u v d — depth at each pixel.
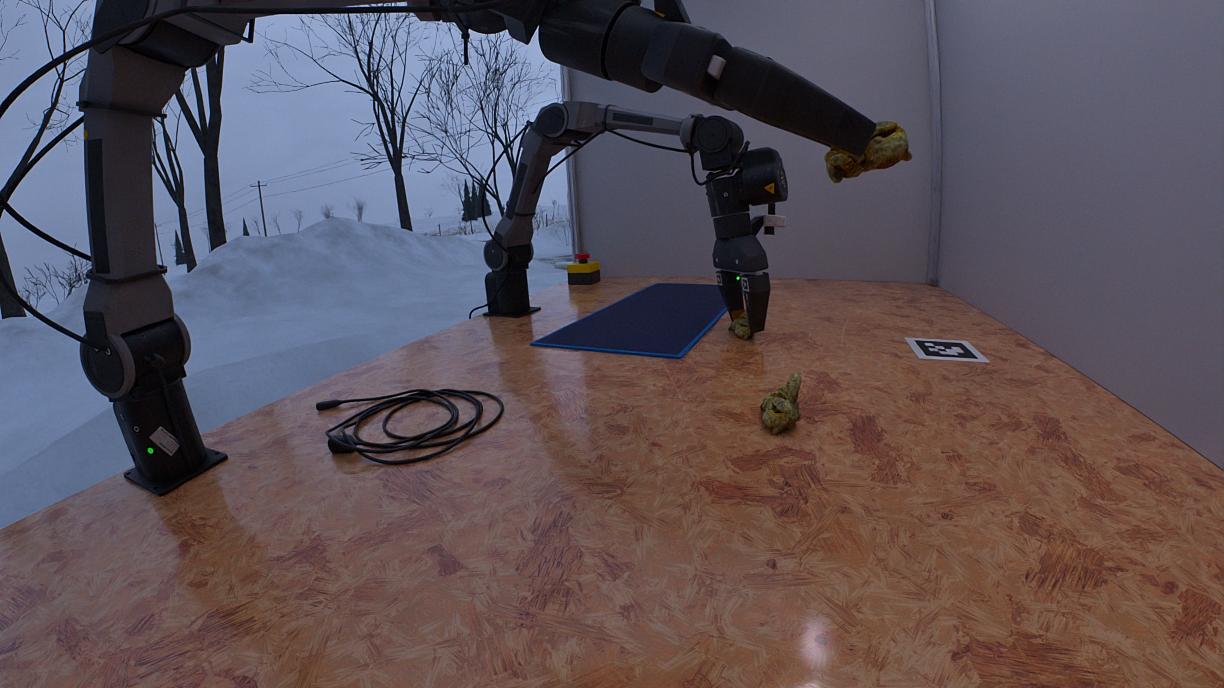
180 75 0.274
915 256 1.006
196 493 0.300
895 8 0.848
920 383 0.445
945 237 0.913
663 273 1.258
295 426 0.432
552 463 0.356
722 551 0.246
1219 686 0.089
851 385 0.459
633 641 0.191
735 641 0.185
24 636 0.137
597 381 0.525
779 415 0.369
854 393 0.439
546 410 0.455
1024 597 0.170
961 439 0.326
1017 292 0.585
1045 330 0.501
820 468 0.318
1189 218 0.244
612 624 0.201
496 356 0.640
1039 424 0.326
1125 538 0.182
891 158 0.222
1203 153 0.220
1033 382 0.410
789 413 0.366
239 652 0.167
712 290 1.008
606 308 0.886
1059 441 0.294
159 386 0.306
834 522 0.258
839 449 0.340
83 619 0.160
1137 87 0.284
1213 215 0.218
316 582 0.222
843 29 0.910
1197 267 0.239
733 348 0.610
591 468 0.346
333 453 0.376
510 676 0.173
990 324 0.638
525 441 0.393
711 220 1.170
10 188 0.191
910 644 0.164
